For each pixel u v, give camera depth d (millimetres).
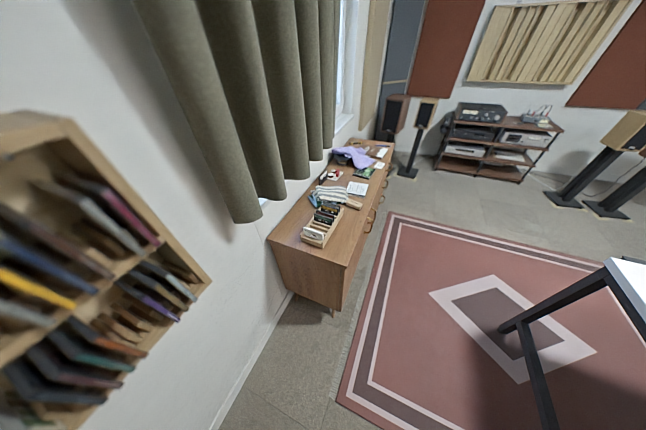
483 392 1054
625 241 1773
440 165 2728
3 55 258
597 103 2084
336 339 1261
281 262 1065
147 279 378
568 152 2455
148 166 437
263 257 982
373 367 1146
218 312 777
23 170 289
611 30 1749
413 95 2677
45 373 274
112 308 425
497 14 1943
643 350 1172
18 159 283
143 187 439
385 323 1318
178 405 707
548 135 2098
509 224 1964
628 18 1737
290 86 593
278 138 713
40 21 276
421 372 1123
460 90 2488
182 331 639
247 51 431
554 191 2342
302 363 1173
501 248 1745
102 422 486
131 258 339
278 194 703
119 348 340
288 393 1076
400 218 2062
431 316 1343
